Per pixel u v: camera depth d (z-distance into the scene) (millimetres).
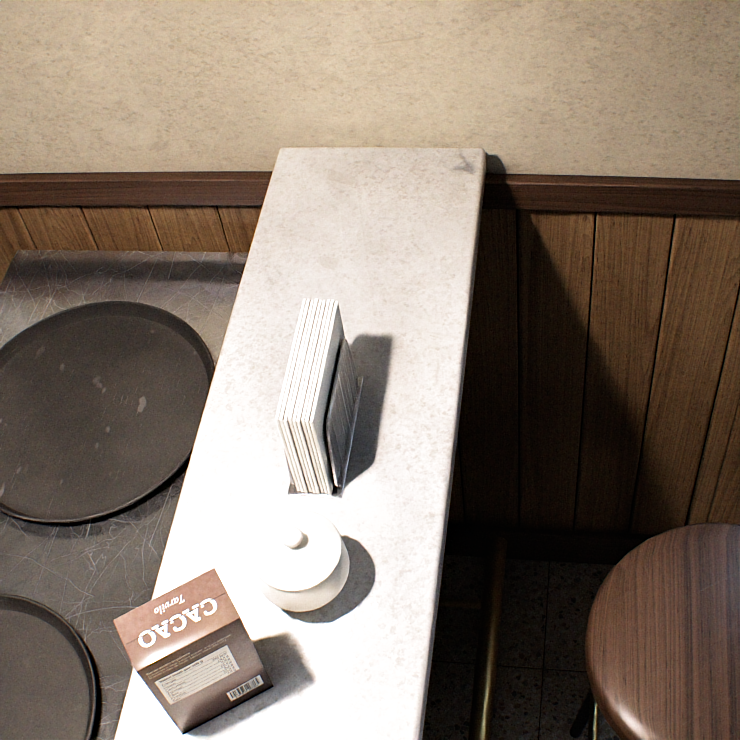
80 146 1495
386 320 1195
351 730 912
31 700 1170
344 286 1235
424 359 1155
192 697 886
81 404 1428
